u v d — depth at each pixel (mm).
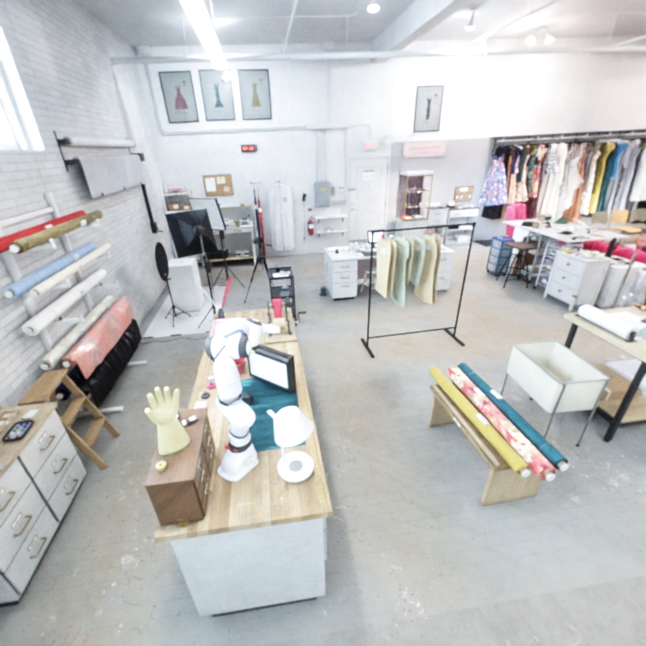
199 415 1750
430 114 7536
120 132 5446
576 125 8040
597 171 8149
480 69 7273
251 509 1578
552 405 2723
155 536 1487
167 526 1524
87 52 4600
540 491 2589
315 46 6742
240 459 1733
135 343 4195
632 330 2698
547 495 2558
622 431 3070
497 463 2263
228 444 1779
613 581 2048
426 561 2194
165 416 1453
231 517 1548
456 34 6612
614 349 4232
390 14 5413
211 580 1754
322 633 1893
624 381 3158
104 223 4602
